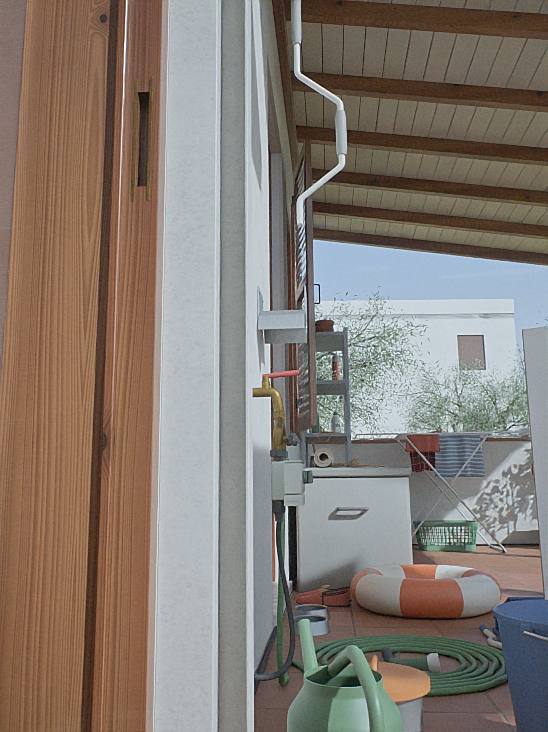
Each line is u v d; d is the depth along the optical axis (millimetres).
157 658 791
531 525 5399
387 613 2554
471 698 1576
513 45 3427
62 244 860
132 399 812
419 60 3659
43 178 880
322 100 4187
